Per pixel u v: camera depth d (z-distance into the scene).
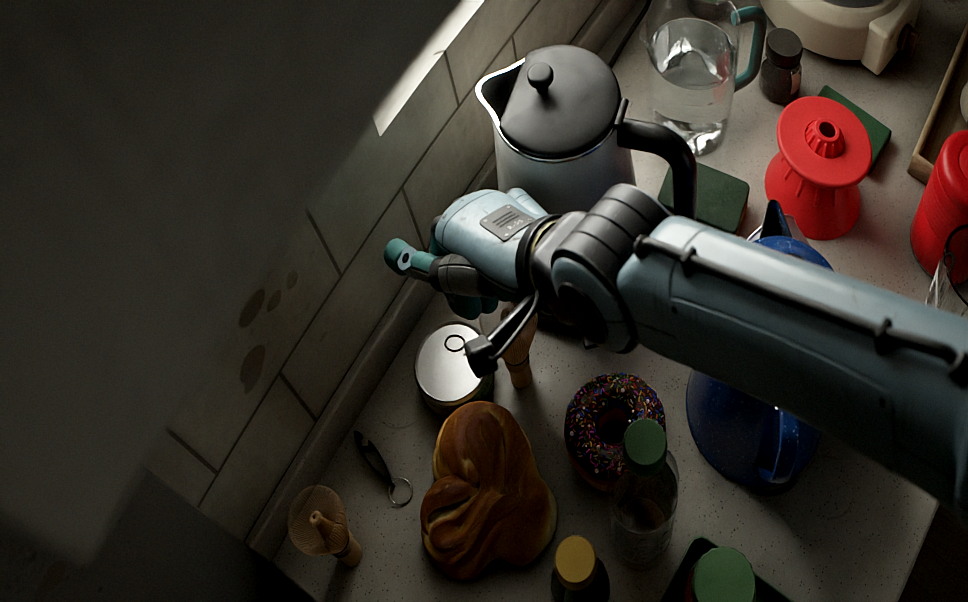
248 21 0.140
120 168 0.134
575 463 0.768
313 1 0.151
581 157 0.632
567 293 0.498
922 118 0.784
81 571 0.618
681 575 0.752
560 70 0.639
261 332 0.674
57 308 0.138
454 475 0.783
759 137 0.826
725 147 0.833
